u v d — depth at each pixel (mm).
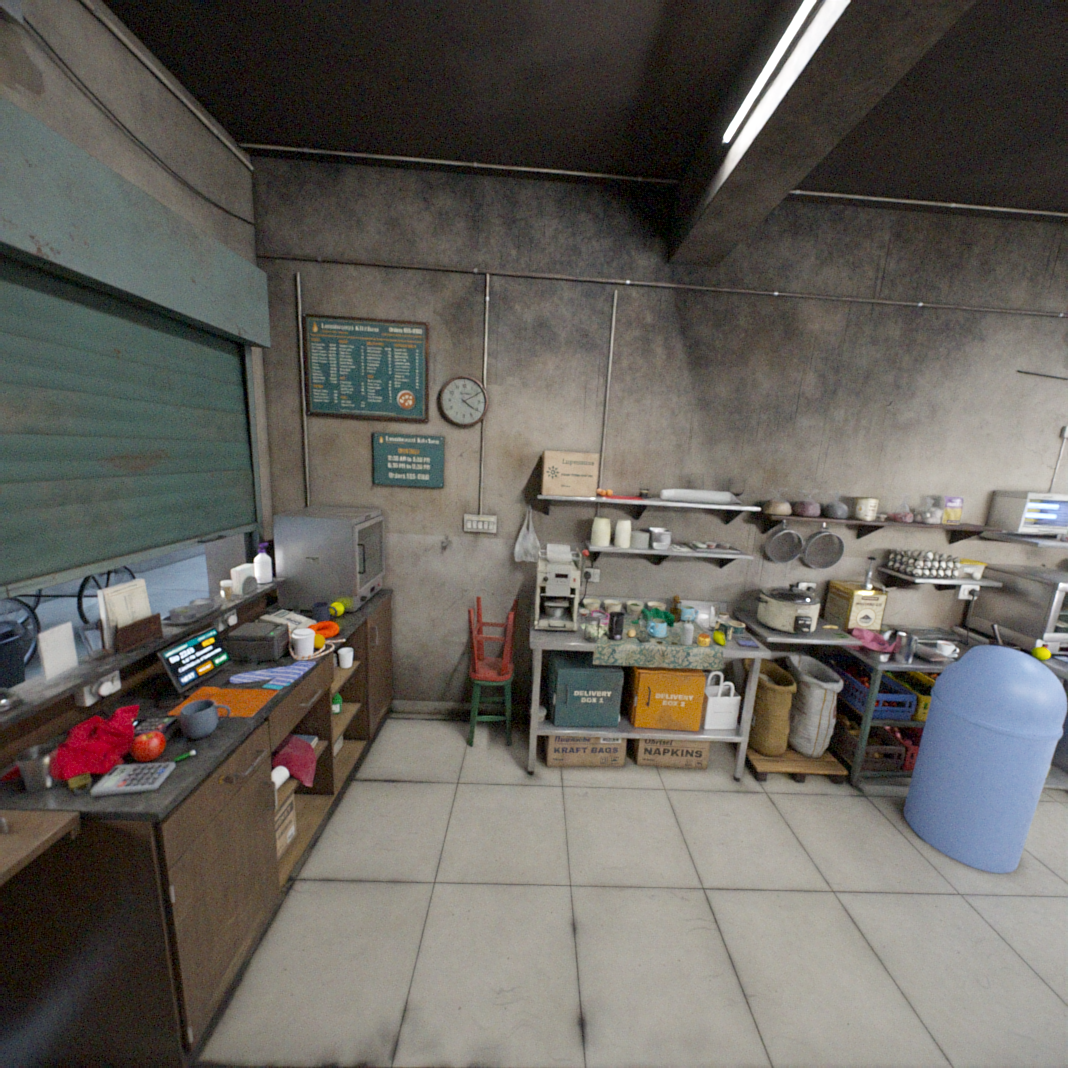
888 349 2771
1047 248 2684
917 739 2874
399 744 2835
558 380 2756
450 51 1748
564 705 2589
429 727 3025
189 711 1434
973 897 2030
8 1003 1234
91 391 1618
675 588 3045
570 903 1893
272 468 2813
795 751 2855
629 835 2253
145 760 1287
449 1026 1467
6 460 1358
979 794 2136
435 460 2811
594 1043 1446
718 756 2904
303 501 2859
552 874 2019
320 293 2622
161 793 1188
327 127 2213
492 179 2531
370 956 1653
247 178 2465
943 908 1970
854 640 2674
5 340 1350
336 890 1889
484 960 1662
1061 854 2295
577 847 2166
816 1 1232
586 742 2698
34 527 1431
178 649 1625
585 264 2631
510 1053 1410
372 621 2642
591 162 2357
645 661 2463
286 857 1918
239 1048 1384
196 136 2095
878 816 2477
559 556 2617
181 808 1212
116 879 1164
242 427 2449
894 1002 1608
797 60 1336
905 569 2845
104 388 1665
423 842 2143
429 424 2786
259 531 2602
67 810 1121
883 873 2125
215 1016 1456
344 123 2178
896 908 1957
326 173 2502
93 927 1192
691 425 2832
